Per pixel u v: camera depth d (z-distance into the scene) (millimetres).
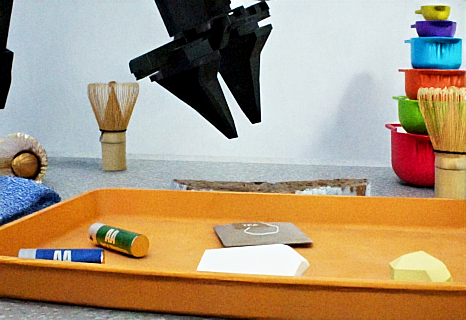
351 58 877
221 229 512
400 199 526
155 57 573
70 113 990
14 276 367
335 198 537
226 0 596
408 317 326
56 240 493
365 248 474
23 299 374
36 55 993
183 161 932
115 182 766
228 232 497
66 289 362
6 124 1021
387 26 860
